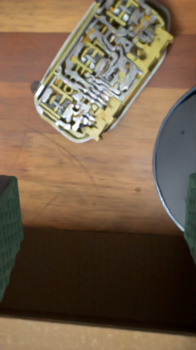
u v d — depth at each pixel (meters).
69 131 0.375
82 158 0.379
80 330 0.203
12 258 0.141
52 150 0.384
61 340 0.206
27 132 0.387
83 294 0.387
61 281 0.390
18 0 0.378
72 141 0.380
